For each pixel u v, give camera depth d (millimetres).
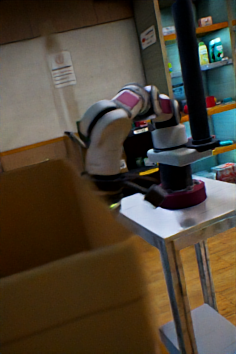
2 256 370
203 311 1262
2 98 2675
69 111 2818
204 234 827
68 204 374
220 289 1736
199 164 3185
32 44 2639
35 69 2684
